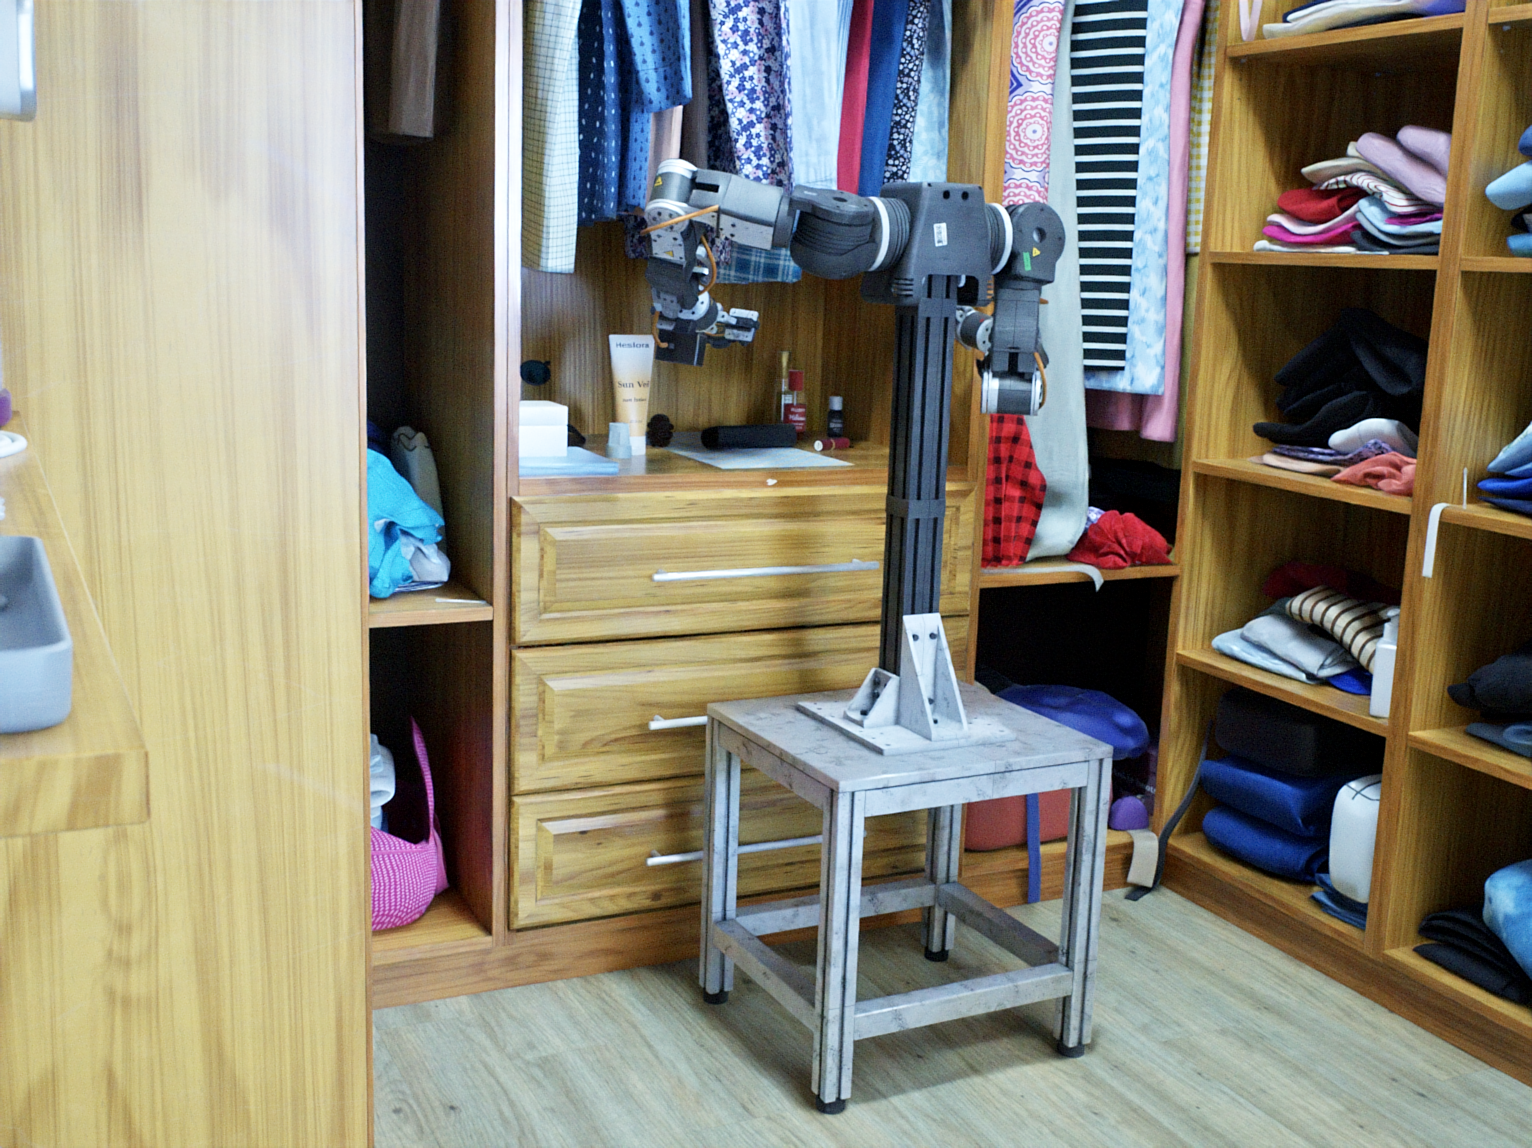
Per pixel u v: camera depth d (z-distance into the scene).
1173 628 3.044
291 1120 1.345
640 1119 2.238
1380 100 3.014
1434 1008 2.564
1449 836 2.647
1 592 0.557
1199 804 3.140
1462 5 2.558
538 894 2.570
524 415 2.553
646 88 2.444
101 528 1.200
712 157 2.632
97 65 1.144
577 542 2.484
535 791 2.535
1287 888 2.879
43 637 0.488
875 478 2.707
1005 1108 2.301
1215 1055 2.477
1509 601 2.606
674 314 2.423
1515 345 2.509
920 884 2.733
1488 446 2.523
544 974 2.638
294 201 1.216
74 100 1.142
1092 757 2.359
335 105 1.216
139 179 1.168
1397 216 2.675
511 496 2.445
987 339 2.601
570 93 2.496
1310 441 2.873
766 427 2.891
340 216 1.231
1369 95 3.001
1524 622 2.630
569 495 2.475
